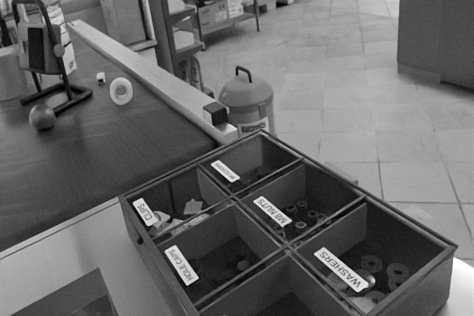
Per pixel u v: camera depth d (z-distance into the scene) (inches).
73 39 69.21
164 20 108.58
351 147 95.59
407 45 121.30
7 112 44.02
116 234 23.66
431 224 70.98
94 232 24.15
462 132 93.28
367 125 102.84
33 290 20.95
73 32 75.24
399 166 86.41
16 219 26.55
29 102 45.43
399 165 86.71
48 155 33.65
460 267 17.87
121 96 40.59
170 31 109.42
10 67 47.14
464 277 17.41
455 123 96.94
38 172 31.46
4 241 24.91
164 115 36.60
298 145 100.17
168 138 32.69
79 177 29.79
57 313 21.11
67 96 41.81
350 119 106.83
